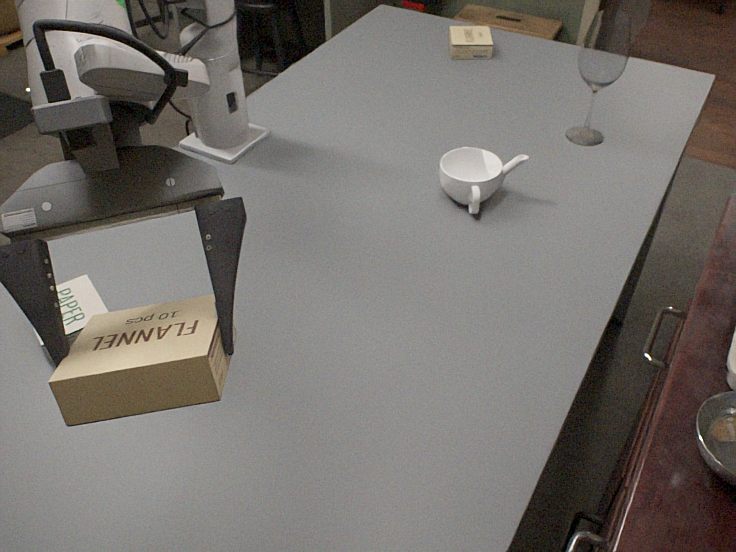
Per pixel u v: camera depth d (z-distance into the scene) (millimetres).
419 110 1362
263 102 1390
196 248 1053
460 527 717
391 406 832
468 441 795
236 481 758
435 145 1266
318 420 818
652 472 612
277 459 779
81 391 425
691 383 685
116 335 463
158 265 1025
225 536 712
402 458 779
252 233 1079
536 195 1149
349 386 855
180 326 460
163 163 456
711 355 712
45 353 873
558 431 804
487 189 1088
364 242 1061
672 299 2024
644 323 1953
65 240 1070
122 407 431
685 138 1279
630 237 1066
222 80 1156
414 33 1633
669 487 601
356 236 1072
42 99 437
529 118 1336
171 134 2729
